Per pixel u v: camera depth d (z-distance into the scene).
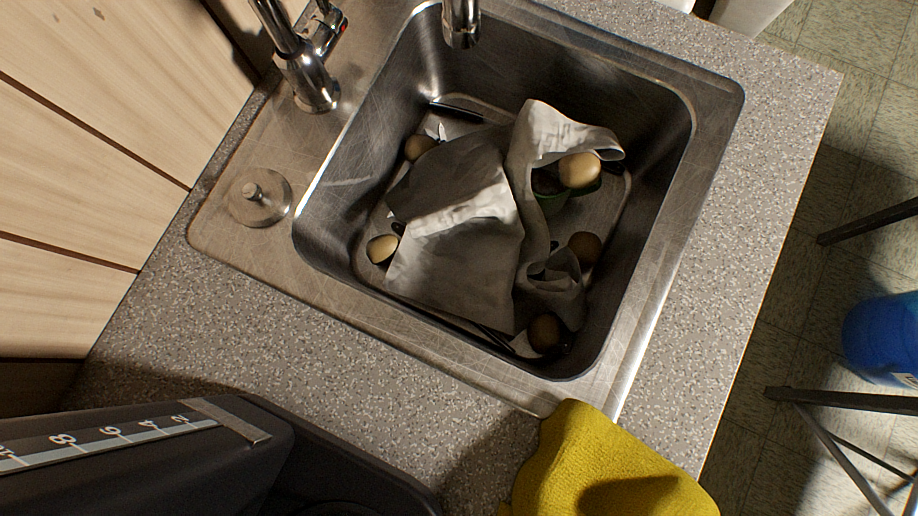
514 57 0.610
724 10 1.487
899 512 1.275
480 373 0.477
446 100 0.730
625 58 0.547
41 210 0.382
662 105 0.568
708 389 0.473
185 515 0.281
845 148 1.491
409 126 0.690
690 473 0.457
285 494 0.420
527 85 0.648
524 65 0.615
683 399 0.471
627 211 0.658
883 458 1.304
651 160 0.633
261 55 0.538
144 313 0.498
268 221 0.508
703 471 1.304
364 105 0.550
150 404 0.323
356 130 0.557
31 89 0.338
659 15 0.561
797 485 1.293
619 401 0.468
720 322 0.486
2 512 0.170
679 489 0.437
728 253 0.501
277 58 0.464
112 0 0.363
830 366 1.356
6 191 0.352
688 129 0.541
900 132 1.499
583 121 0.664
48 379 0.459
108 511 0.211
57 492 0.193
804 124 0.529
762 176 0.518
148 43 0.405
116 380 0.484
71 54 0.352
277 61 0.466
